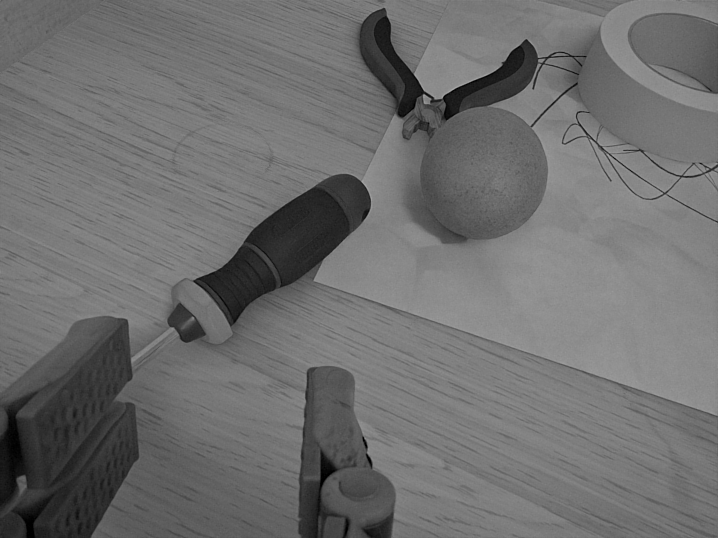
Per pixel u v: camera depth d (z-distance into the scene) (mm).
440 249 288
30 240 273
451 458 229
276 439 228
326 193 265
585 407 246
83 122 321
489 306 271
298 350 251
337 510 109
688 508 225
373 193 306
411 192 309
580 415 243
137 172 303
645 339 267
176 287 231
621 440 239
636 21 358
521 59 368
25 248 270
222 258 276
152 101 336
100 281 263
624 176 329
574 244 297
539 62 387
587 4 437
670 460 235
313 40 383
